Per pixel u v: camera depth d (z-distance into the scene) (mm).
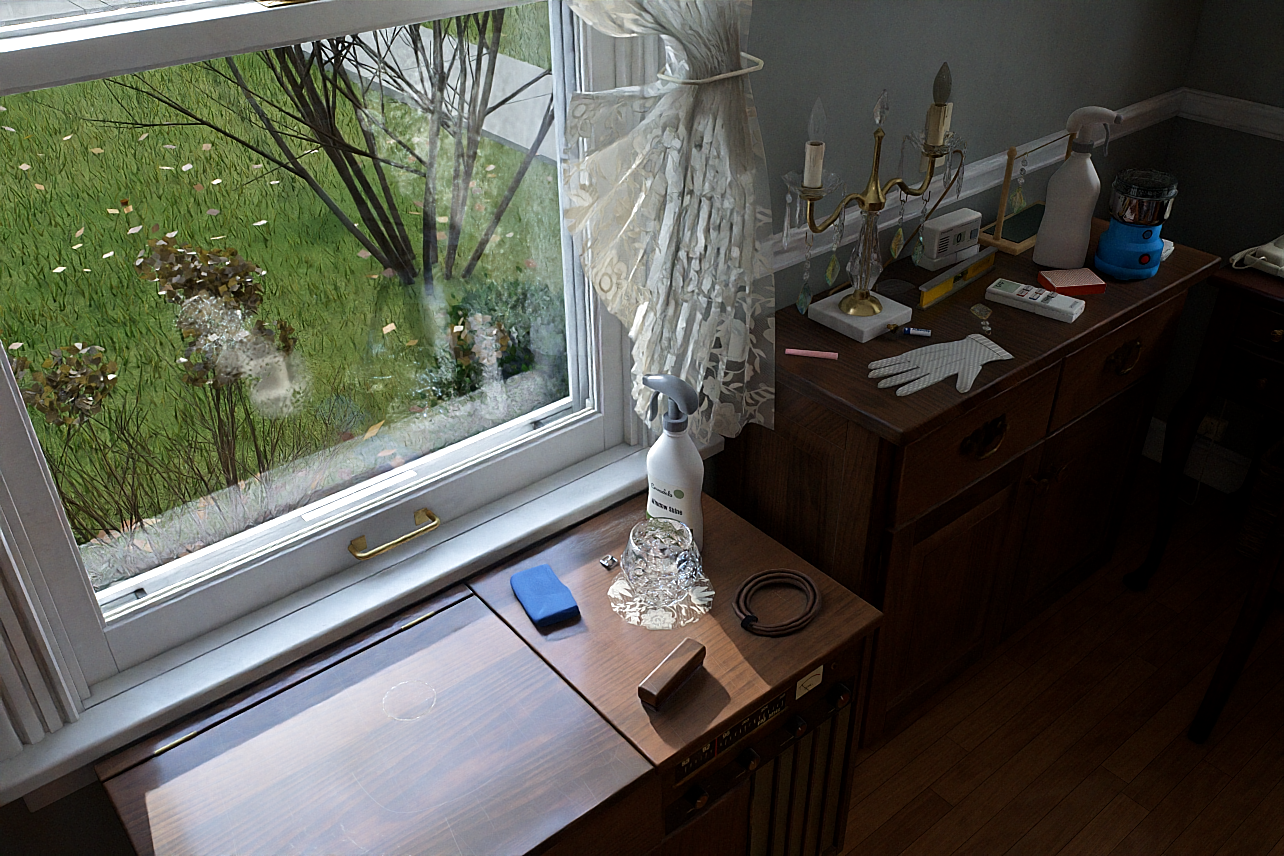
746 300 1625
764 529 1864
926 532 1737
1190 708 2128
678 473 1508
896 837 1891
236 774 1270
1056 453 1933
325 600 1484
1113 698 2152
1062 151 2229
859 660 1522
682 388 1454
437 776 1264
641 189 1551
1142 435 2165
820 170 1555
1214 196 2493
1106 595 2405
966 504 1787
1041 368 1699
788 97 1664
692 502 1536
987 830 1900
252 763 1283
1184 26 2353
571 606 1479
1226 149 2436
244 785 1257
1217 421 2657
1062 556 2168
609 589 1532
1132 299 1843
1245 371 2049
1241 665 1984
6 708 1246
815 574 1556
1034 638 2295
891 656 1847
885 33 1744
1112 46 2200
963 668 2076
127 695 1342
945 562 1833
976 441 1715
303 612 1465
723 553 1597
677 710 1345
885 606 1753
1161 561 2499
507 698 1364
